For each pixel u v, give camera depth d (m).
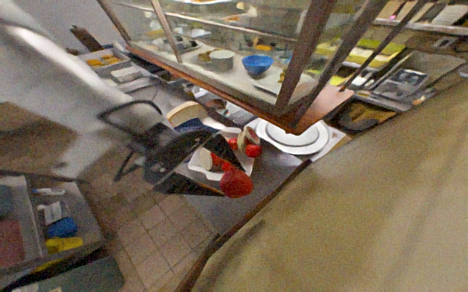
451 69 1.140
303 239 0.106
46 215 1.058
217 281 0.157
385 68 1.417
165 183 0.171
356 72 0.438
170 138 0.114
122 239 1.112
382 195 0.085
